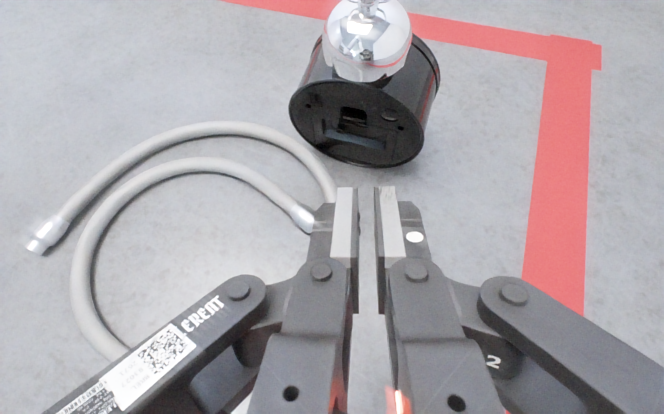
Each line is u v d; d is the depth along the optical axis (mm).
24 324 241
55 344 233
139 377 61
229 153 304
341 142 264
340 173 287
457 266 243
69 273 257
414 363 53
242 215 273
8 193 296
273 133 295
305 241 259
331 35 186
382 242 87
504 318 64
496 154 287
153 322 236
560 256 242
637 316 220
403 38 182
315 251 93
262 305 74
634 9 366
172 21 403
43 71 372
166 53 375
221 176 292
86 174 301
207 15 405
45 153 316
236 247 260
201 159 286
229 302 74
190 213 276
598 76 322
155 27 399
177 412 65
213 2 417
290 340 59
